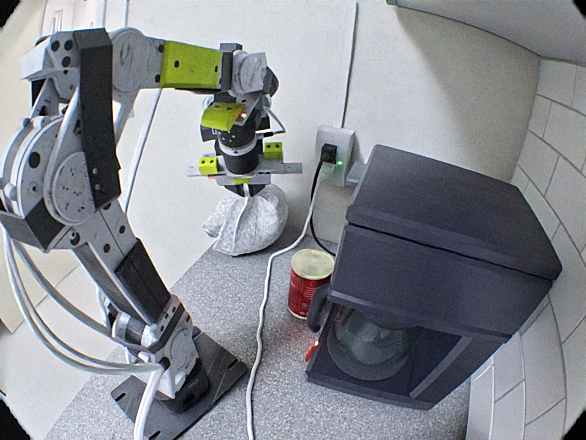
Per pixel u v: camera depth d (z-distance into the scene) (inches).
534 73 14.05
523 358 10.16
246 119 14.02
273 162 18.62
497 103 16.83
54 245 4.89
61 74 5.35
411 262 8.68
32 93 4.88
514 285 7.53
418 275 8.81
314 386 15.50
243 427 12.72
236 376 15.25
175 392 11.21
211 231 21.98
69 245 5.39
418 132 20.69
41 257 50.49
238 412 13.52
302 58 21.00
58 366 38.22
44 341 5.54
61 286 56.94
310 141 24.55
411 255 8.55
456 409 13.37
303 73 21.65
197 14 21.48
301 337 18.67
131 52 5.39
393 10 16.47
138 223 41.22
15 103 33.28
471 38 15.22
